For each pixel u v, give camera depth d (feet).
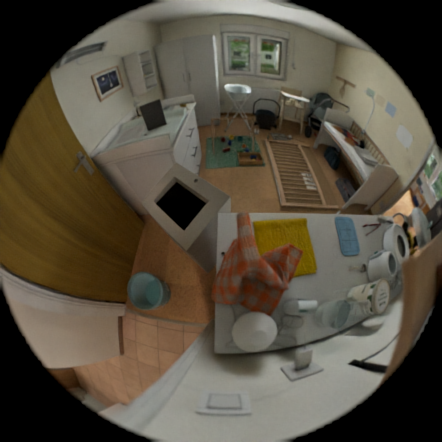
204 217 2.229
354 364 0.335
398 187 2.693
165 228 2.309
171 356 3.033
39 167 0.917
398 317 0.446
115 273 3.438
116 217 3.518
